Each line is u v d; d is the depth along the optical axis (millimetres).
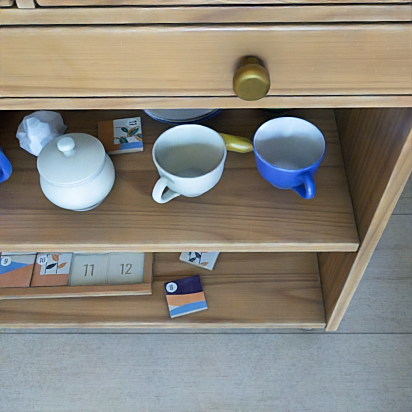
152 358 810
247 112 703
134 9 328
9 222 596
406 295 870
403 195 1001
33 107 399
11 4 325
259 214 597
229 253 836
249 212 599
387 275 894
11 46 349
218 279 807
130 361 807
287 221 591
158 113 663
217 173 569
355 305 860
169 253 838
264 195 614
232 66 362
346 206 602
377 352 810
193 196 614
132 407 765
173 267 821
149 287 786
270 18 333
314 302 780
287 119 609
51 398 774
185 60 358
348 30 337
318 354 810
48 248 583
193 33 340
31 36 343
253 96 350
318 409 759
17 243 578
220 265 822
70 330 840
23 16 333
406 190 1009
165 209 604
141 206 607
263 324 762
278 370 795
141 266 817
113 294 789
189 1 321
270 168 565
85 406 766
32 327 777
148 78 372
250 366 800
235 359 807
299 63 360
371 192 527
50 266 812
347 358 805
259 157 569
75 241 578
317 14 330
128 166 646
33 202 613
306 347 817
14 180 635
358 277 628
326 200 608
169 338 830
